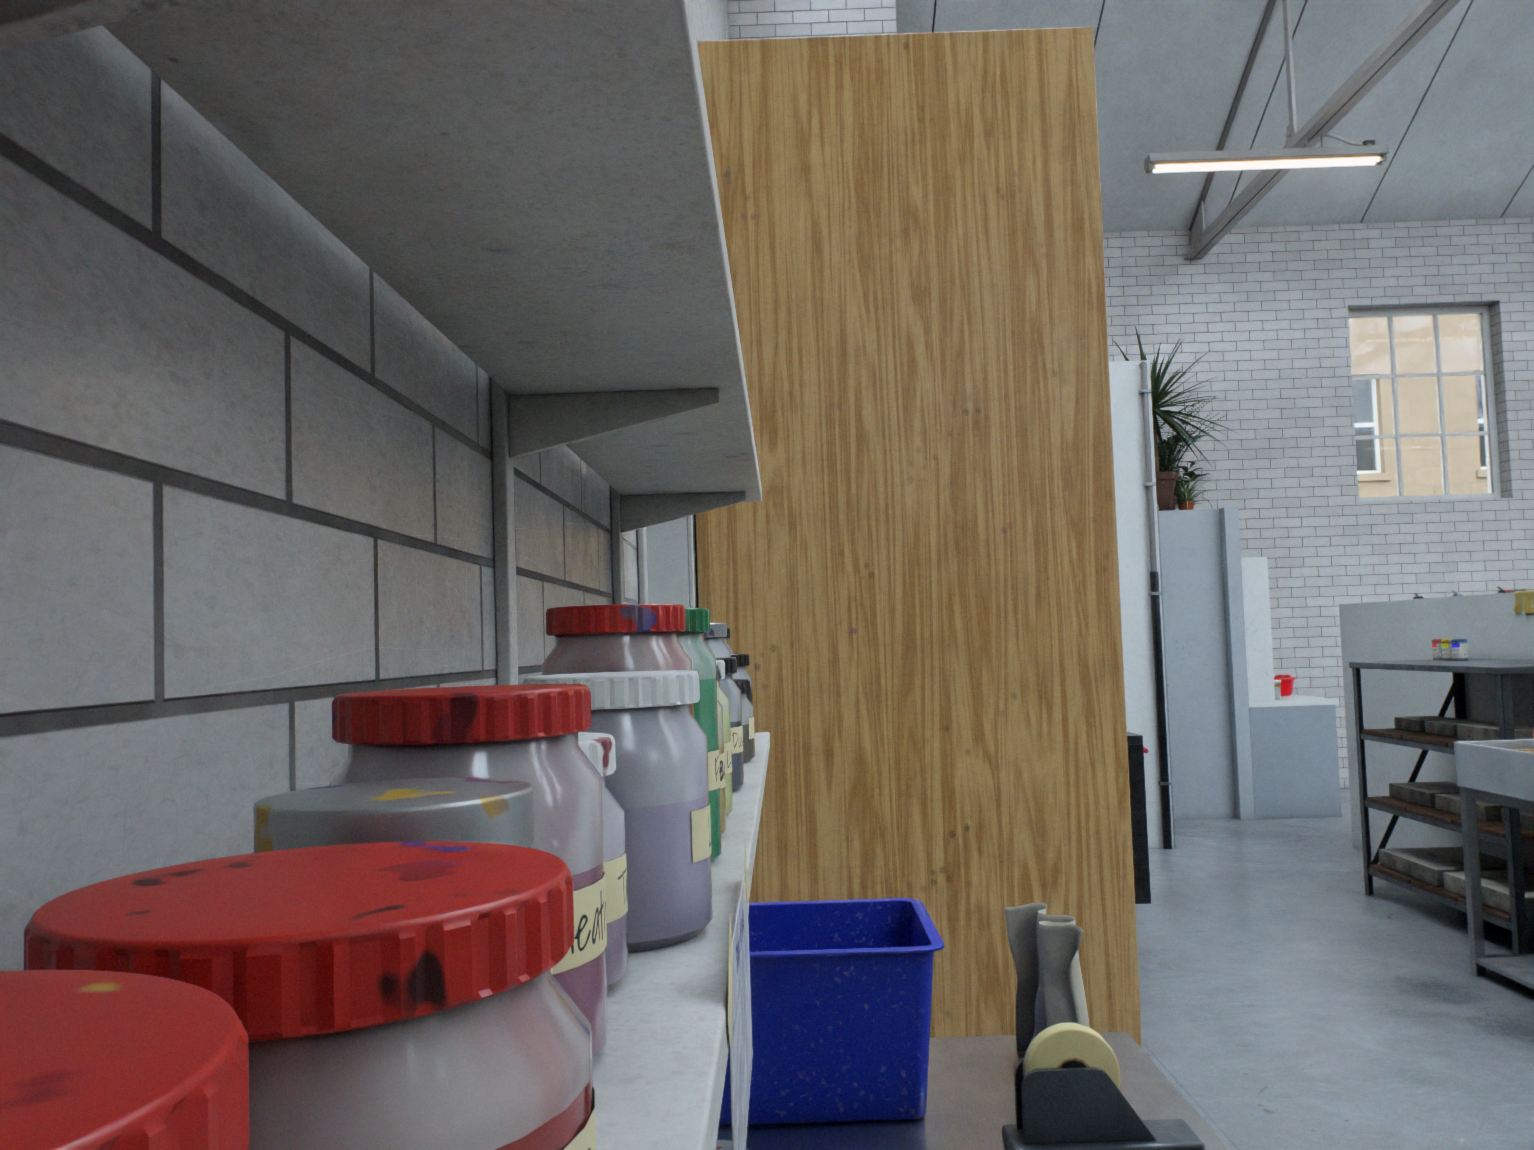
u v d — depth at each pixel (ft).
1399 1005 14.380
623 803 1.657
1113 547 10.419
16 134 1.197
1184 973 16.016
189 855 1.493
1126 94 30.544
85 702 1.282
